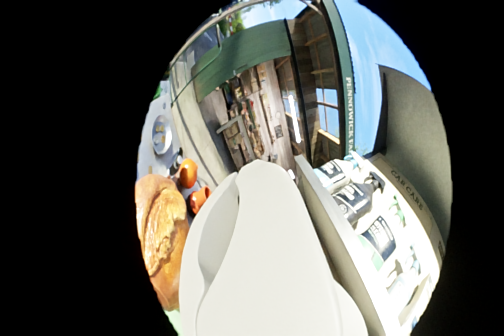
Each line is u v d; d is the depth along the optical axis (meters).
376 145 0.573
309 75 2.092
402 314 0.100
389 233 0.215
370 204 0.294
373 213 0.377
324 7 0.529
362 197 0.302
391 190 0.405
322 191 0.291
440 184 0.160
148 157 0.072
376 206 0.389
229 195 0.067
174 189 0.137
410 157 0.411
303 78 2.099
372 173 0.376
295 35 1.469
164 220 0.081
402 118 0.374
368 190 0.317
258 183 0.051
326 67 1.709
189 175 0.246
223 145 2.763
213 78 1.347
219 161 2.319
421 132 0.254
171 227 0.095
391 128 0.502
